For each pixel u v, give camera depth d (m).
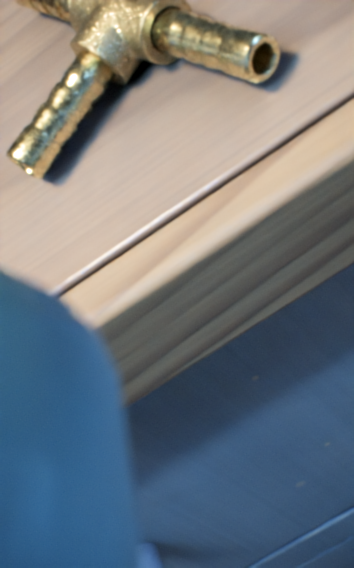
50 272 0.206
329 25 0.197
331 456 0.328
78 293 0.199
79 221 0.208
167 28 0.203
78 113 0.212
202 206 0.193
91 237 0.204
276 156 0.189
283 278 0.202
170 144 0.205
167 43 0.204
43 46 0.242
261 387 0.284
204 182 0.195
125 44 0.210
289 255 0.197
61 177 0.217
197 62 0.202
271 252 0.195
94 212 0.207
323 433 0.315
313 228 0.194
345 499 0.356
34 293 0.051
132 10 0.207
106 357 0.054
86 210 0.208
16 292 0.050
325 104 0.189
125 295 0.193
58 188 0.216
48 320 0.050
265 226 0.189
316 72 0.193
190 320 0.203
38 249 0.210
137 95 0.216
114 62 0.210
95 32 0.210
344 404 0.306
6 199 0.223
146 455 0.292
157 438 0.287
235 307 0.204
